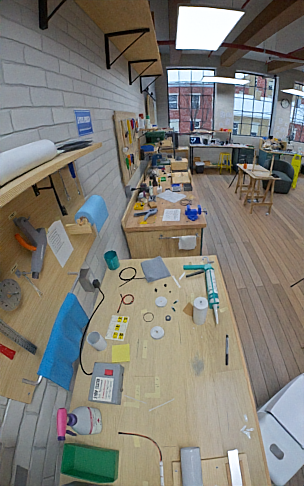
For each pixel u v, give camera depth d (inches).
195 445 15.14
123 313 32.10
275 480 14.26
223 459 13.09
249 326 63.33
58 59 18.09
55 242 22.59
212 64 157.38
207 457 13.77
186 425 17.38
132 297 35.06
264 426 23.13
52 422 14.00
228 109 191.16
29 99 15.12
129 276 39.78
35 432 10.79
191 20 43.01
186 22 44.53
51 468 9.54
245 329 62.45
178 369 24.05
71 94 24.28
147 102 103.67
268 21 59.68
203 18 41.35
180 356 25.77
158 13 70.26
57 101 20.90
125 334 28.65
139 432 16.36
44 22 11.37
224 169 233.57
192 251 65.17
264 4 53.43
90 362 24.01
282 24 58.46
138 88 82.15
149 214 60.42
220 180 195.58
